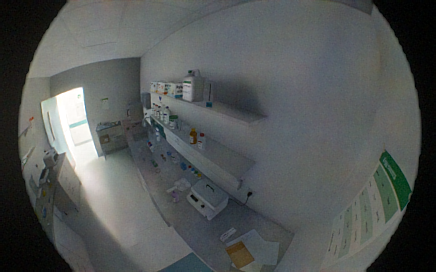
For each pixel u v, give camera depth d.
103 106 2.202
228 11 0.646
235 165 0.816
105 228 0.946
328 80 0.418
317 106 0.499
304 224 0.641
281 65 0.572
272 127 0.719
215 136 1.108
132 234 1.092
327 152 0.502
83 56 0.917
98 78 1.838
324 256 0.177
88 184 1.515
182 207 0.965
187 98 0.892
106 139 2.314
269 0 0.426
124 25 0.666
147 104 2.208
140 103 2.606
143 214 1.484
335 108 0.429
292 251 0.482
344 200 0.332
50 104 0.702
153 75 1.901
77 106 2.137
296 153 0.641
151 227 1.319
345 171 0.424
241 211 0.983
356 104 0.334
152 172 1.309
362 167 0.291
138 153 1.593
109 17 0.404
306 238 0.462
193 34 0.966
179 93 1.037
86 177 1.641
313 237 0.392
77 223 0.639
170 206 0.950
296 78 0.538
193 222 0.842
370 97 0.257
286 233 0.728
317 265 0.163
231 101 0.888
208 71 0.966
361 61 0.236
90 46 0.732
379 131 0.204
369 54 0.175
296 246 0.495
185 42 1.078
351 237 0.123
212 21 0.774
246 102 0.804
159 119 1.496
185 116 1.386
